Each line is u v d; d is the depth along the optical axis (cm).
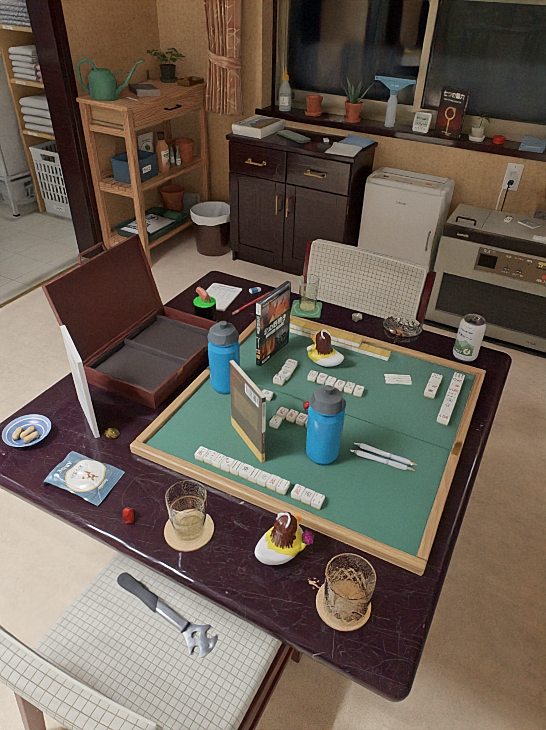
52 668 75.1
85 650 110.2
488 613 151.7
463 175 265.9
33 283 289.7
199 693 104.4
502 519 177.1
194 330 149.8
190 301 168.7
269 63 290.3
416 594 93.4
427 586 94.7
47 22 243.0
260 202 287.3
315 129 288.6
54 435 121.2
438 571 97.1
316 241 187.7
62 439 120.3
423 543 99.0
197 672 107.3
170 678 106.3
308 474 112.7
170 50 304.0
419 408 130.0
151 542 100.1
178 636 112.6
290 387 135.0
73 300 130.9
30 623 145.8
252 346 148.5
